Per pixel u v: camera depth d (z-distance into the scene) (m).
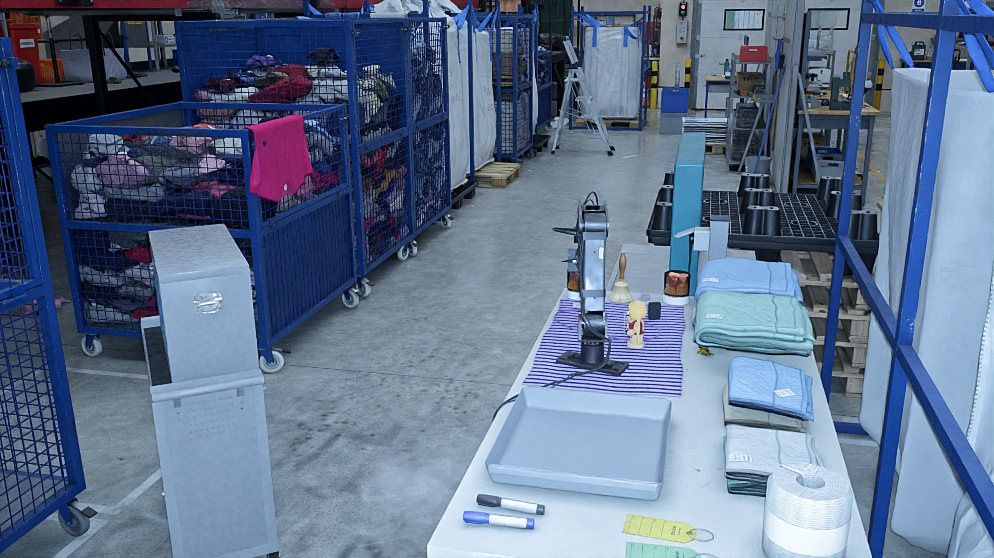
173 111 5.393
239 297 2.646
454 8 8.871
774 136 9.248
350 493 3.418
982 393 2.244
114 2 5.149
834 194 4.452
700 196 2.951
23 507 2.891
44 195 9.092
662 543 1.565
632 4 21.072
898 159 2.978
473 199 8.719
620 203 8.482
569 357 2.362
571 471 1.803
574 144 12.221
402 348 4.883
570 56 11.037
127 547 3.085
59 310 5.558
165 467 2.682
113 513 3.295
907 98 2.924
